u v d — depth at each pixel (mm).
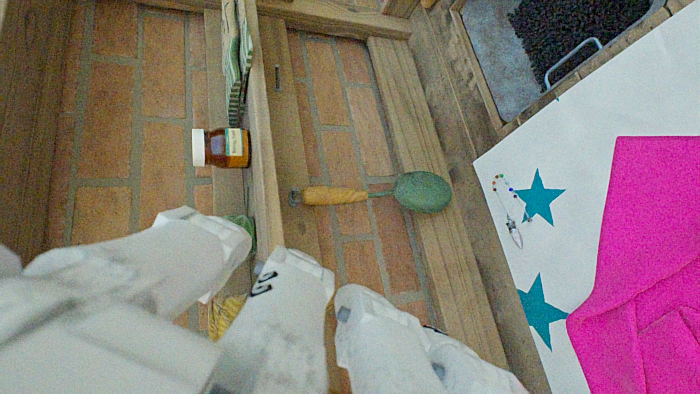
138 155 529
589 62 440
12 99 365
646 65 384
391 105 709
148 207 504
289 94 625
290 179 559
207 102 602
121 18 606
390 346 54
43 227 429
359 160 675
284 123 597
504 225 568
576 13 542
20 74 384
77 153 499
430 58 734
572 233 465
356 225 614
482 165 608
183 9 636
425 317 594
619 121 409
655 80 377
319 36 764
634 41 395
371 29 759
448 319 566
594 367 443
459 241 636
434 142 712
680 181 358
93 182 492
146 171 523
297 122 607
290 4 683
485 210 606
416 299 602
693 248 340
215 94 578
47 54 457
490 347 573
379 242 620
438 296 576
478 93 614
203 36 653
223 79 594
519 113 559
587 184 444
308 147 641
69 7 545
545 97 496
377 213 641
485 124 600
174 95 585
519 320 548
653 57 378
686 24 352
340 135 680
